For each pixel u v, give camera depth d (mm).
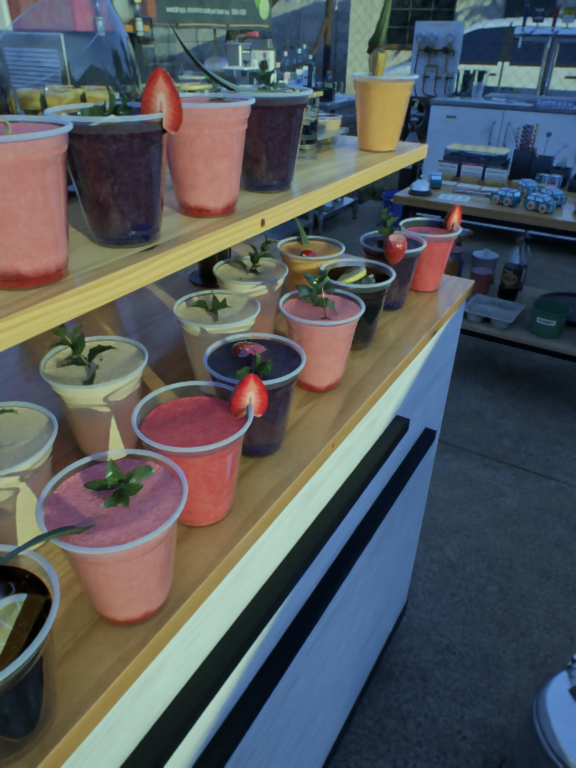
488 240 4126
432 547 1669
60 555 444
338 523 630
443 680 1328
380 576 1021
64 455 547
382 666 1354
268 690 589
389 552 1028
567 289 3357
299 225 821
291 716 776
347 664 997
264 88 606
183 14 3200
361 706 1274
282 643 631
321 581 702
